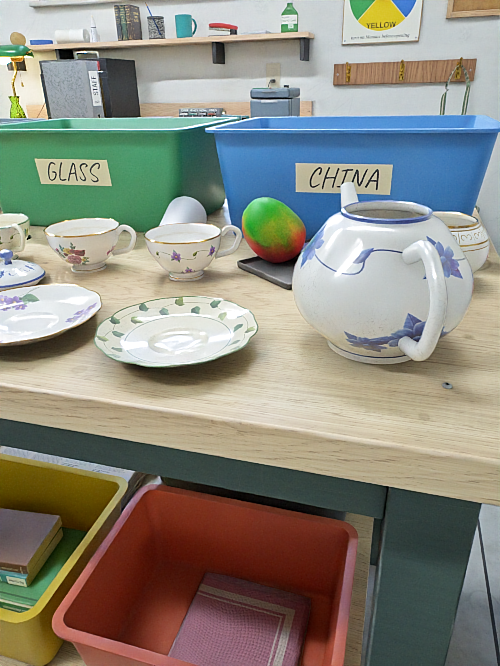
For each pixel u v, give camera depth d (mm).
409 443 333
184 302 513
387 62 2308
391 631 479
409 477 338
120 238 805
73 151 786
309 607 870
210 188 906
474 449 326
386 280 370
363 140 662
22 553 869
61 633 690
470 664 1029
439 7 2185
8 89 2899
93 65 2172
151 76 2645
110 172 788
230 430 364
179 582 934
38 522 930
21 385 409
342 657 653
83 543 825
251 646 809
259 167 719
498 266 644
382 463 339
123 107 2512
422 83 2320
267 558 909
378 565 465
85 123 1046
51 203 849
